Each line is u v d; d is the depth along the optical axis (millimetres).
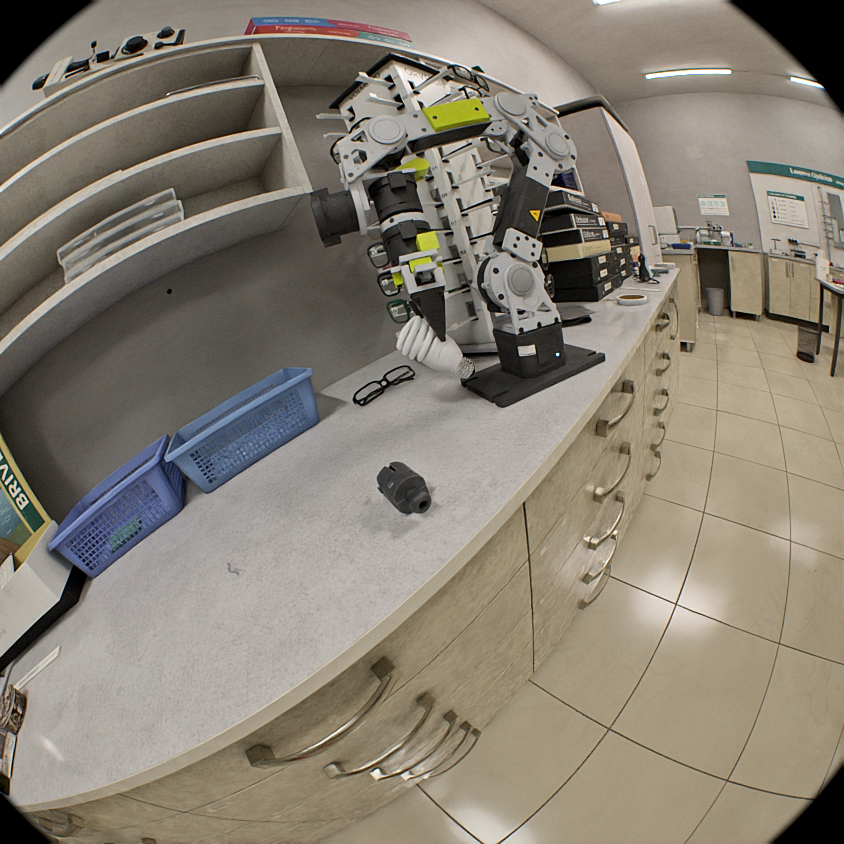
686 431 1266
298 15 284
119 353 446
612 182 1072
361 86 353
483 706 472
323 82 473
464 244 491
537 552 383
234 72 283
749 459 910
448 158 412
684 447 1188
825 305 1002
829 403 717
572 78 1280
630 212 1113
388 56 270
